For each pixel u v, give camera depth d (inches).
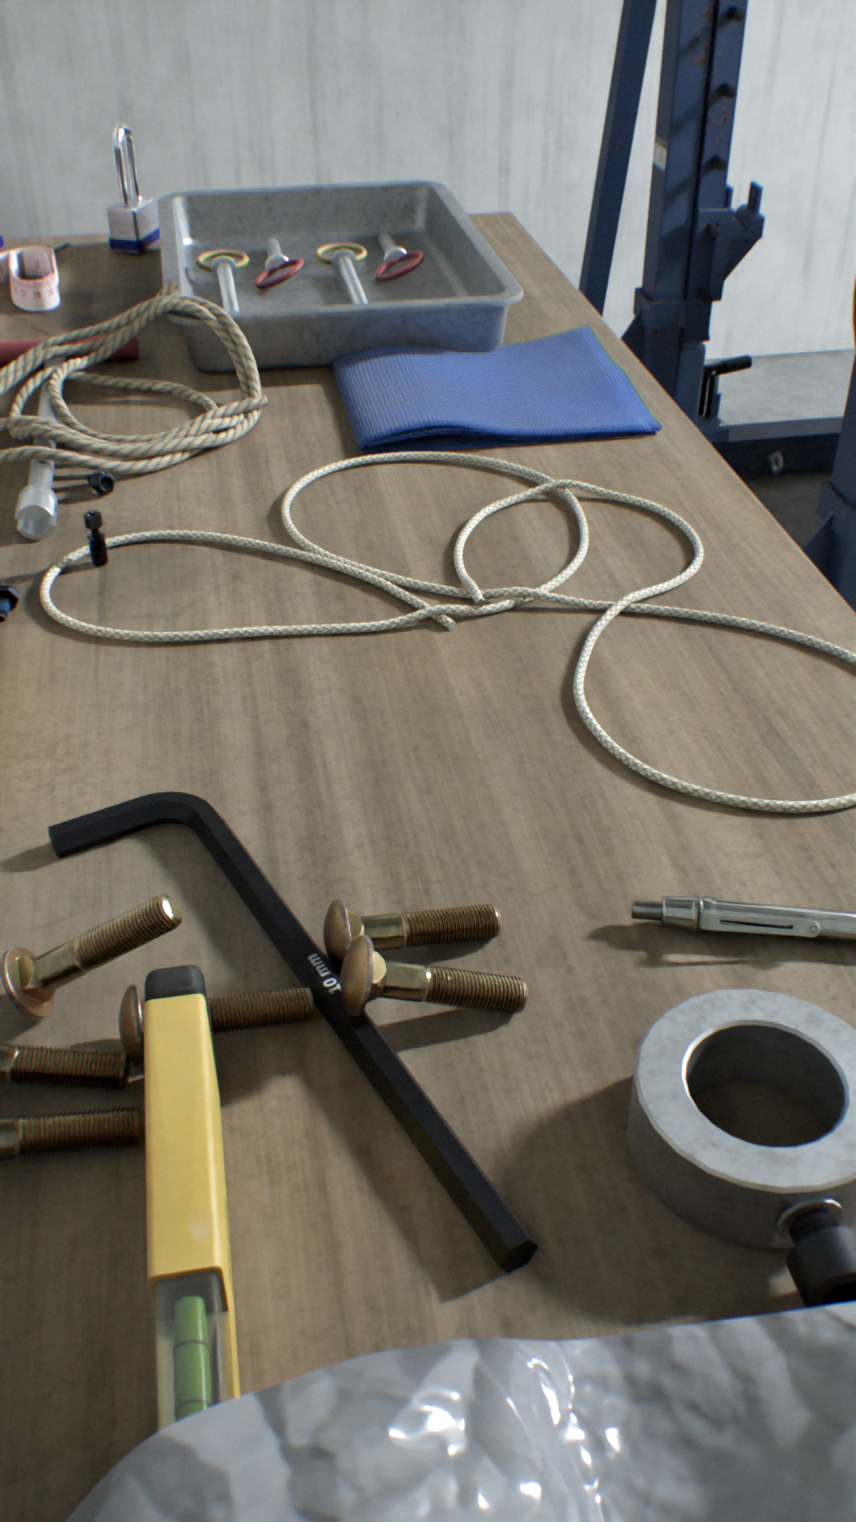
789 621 23.29
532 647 22.65
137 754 20.26
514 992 15.79
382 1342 12.71
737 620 23.03
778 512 104.05
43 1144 14.08
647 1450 11.16
